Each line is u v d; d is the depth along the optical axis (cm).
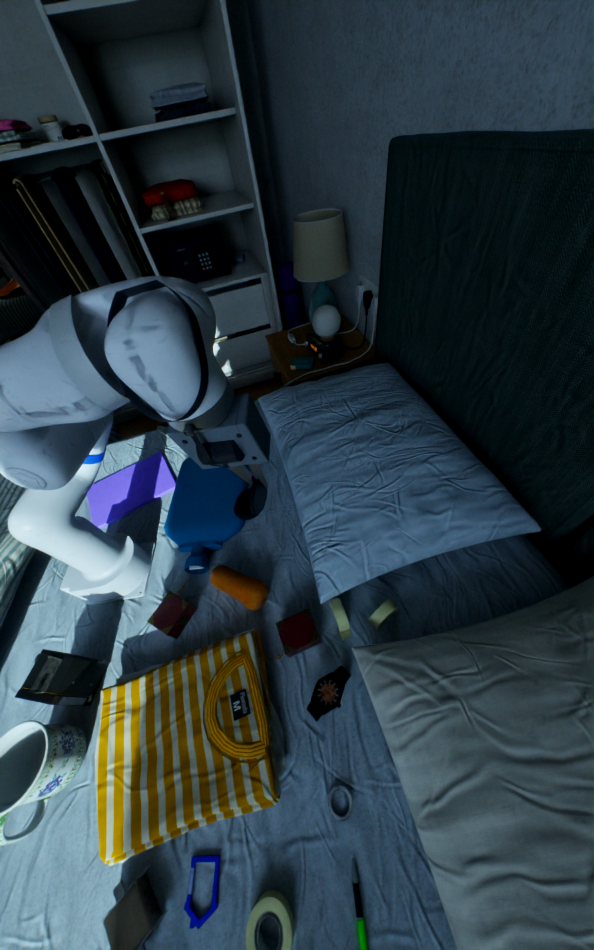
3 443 32.0
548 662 40.0
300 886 38.1
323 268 109.7
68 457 36.5
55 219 147.4
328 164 115.0
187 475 78.8
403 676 42.8
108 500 82.7
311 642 51.4
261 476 45.9
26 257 149.0
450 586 58.1
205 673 50.8
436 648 44.8
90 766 48.1
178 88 122.4
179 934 37.0
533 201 45.1
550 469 56.5
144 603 63.9
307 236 104.2
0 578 61.5
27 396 25.5
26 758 47.5
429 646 45.3
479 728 37.1
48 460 34.5
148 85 146.8
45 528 48.0
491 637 44.4
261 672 50.8
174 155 165.5
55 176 125.5
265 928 36.5
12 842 39.9
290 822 41.6
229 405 30.5
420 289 75.3
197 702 48.2
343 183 109.0
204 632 58.6
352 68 85.2
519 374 56.2
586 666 39.1
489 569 59.2
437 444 65.6
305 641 51.5
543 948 27.1
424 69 63.9
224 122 151.9
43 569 72.6
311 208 143.3
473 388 68.6
